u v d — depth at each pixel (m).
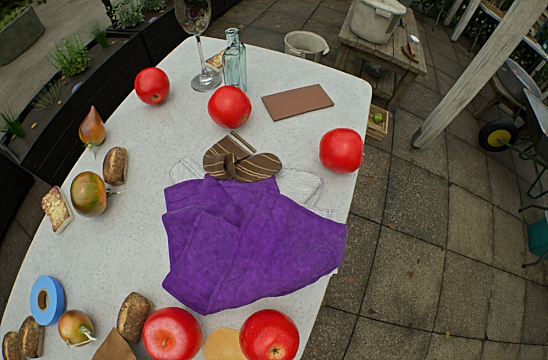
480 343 0.857
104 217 0.374
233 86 0.426
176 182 0.399
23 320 0.253
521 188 1.378
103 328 0.287
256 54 0.601
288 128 0.487
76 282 0.313
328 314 0.967
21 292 0.278
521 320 0.888
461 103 0.953
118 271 0.335
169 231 0.368
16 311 0.257
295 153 0.460
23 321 0.234
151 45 1.379
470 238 1.160
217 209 0.376
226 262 0.335
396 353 0.875
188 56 0.588
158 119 0.481
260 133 0.477
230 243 0.342
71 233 0.352
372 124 1.475
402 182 1.302
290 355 0.242
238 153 0.447
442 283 1.037
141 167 0.426
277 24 2.010
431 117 1.183
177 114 0.489
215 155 0.415
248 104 0.431
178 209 0.382
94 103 1.127
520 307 0.932
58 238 0.343
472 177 1.370
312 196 0.418
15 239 0.937
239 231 0.337
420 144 1.342
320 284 0.355
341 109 0.524
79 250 0.340
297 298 0.343
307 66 0.589
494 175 1.403
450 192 1.298
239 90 0.424
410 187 1.291
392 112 1.544
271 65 0.580
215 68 0.546
